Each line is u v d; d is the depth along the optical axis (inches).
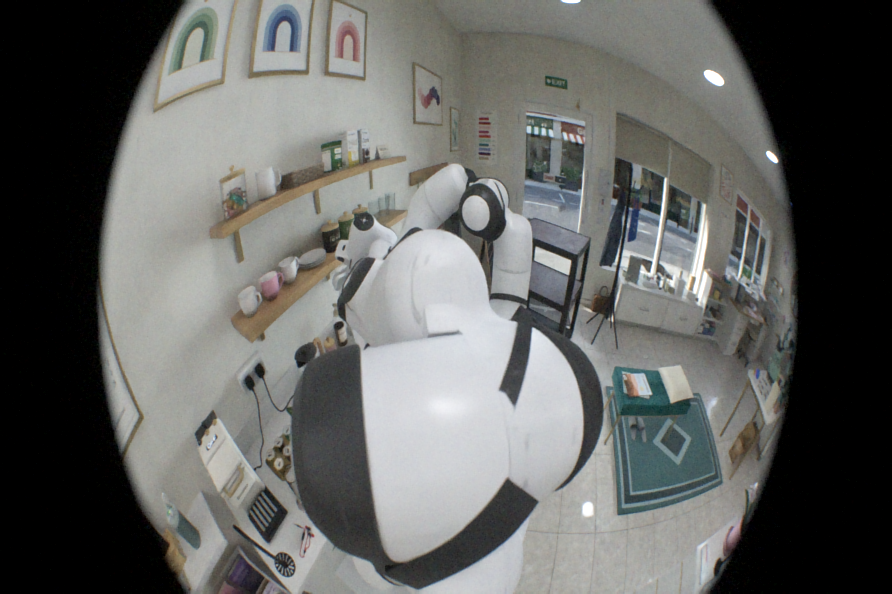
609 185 96.73
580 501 49.83
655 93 66.02
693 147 64.04
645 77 65.31
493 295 26.81
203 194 16.92
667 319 95.76
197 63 7.78
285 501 21.77
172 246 12.96
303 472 3.02
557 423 4.57
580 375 5.32
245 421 26.23
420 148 76.82
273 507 18.96
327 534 3.01
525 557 41.16
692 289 87.76
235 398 24.71
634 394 54.53
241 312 25.43
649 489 43.36
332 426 3.36
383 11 40.95
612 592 24.53
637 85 70.04
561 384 5.08
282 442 27.28
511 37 86.67
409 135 68.41
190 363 16.60
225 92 15.24
